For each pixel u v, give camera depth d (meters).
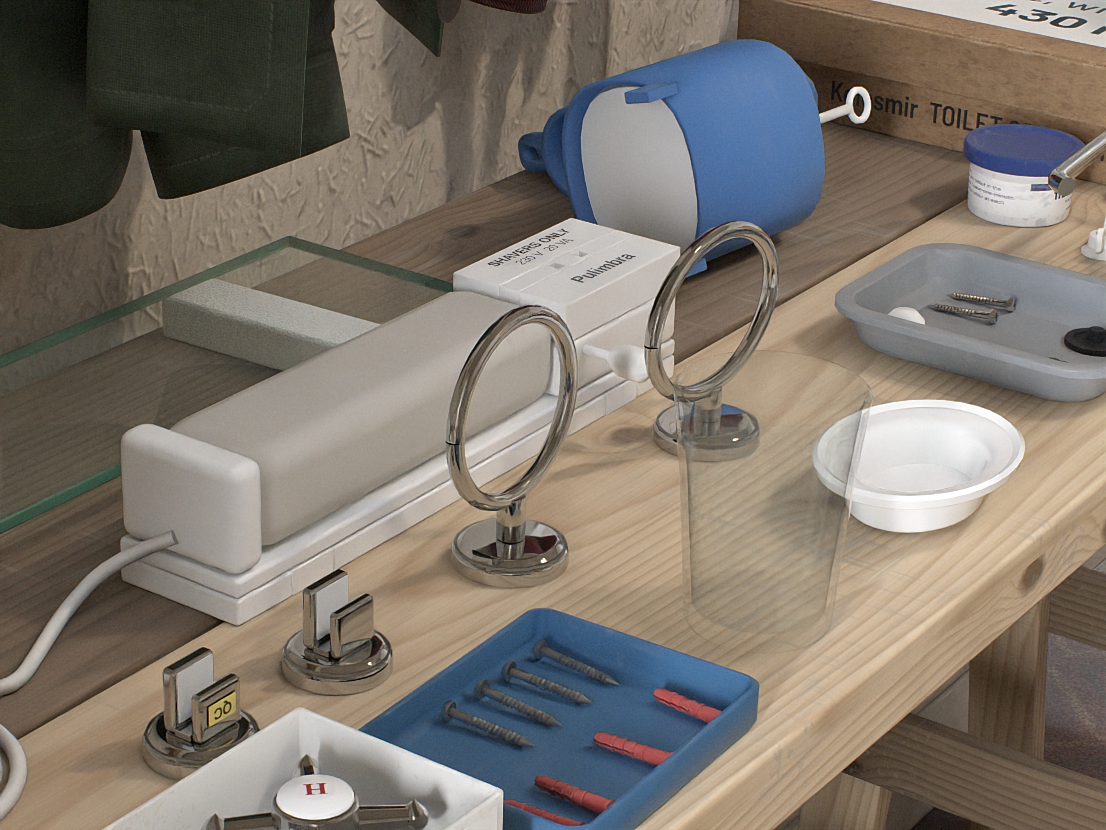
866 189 1.532
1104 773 2.463
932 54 1.581
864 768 1.994
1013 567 1.119
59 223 1.200
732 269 1.409
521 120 1.590
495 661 1.003
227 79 1.099
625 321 1.223
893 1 1.633
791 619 1.057
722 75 1.373
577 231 1.262
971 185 1.494
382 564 1.090
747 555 1.107
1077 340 1.317
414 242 1.432
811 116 1.407
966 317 1.345
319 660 0.995
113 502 1.135
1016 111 1.568
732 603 1.068
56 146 1.172
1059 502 1.162
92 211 1.209
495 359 1.146
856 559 1.106
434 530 1.119
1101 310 1.336
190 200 1.358
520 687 0.996
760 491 1.163
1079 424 1.239
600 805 0.913
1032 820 1.920
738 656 1.029
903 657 1.045
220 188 1.375
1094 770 2.467
